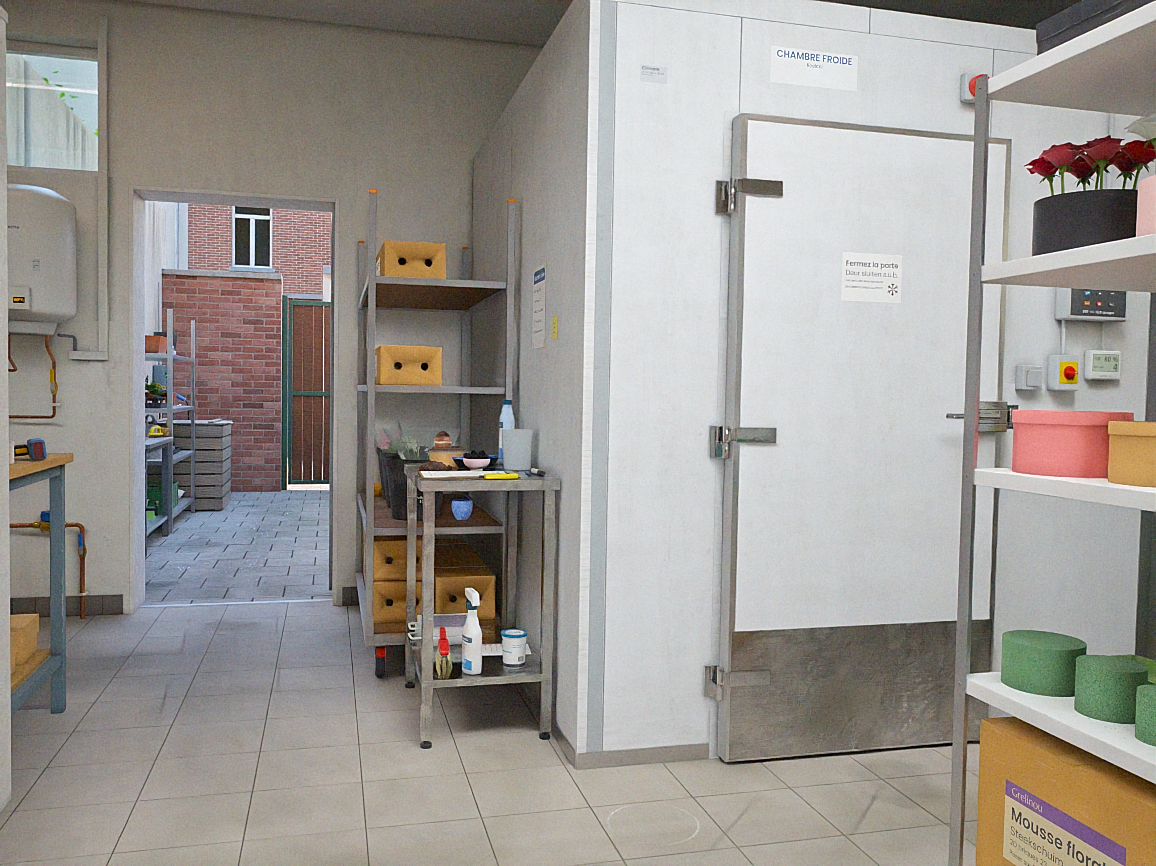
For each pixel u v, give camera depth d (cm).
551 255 325.8
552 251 324.3
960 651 200.8
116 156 463.2
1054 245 183.3
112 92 461.4
